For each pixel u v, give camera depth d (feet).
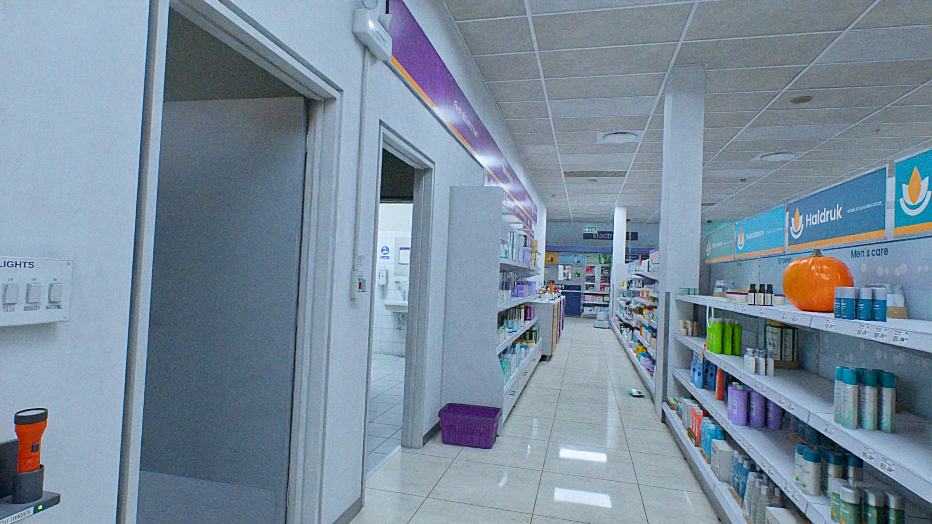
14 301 3.038
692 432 10.997
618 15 11.955
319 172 7.029
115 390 3.849
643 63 14.506
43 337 3.321
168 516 7.180
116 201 3.800
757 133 20.543
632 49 13.662
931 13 11.283
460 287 12.725
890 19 11.602
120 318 3.868
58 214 3.387
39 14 3.225
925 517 5.393
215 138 7.266
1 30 3.022
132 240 3.946
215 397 7.098
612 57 14.205
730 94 16.562
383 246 24.158
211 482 7.056
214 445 7.072
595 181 31.917
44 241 3.305
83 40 3.510
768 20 11.885
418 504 8.581
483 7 11.864
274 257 6.989
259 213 7.066
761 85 15.719
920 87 15.264
